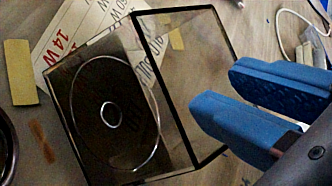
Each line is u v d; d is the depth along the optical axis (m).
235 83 0.168
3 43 0.210
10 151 0.181
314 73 0.130
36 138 0.205
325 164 0.087
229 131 0.133
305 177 0.087
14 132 0.181
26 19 0.227
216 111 0.145
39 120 0.211
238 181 0.336
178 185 0.277
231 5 0.450
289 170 0.092
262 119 0.126
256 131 0.123
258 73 0.151
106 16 0.281
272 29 0.526
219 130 0.143
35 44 0.227
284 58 0.522
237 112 0.136
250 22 0.475
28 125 0.205
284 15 0.591
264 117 0.128
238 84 0.166
